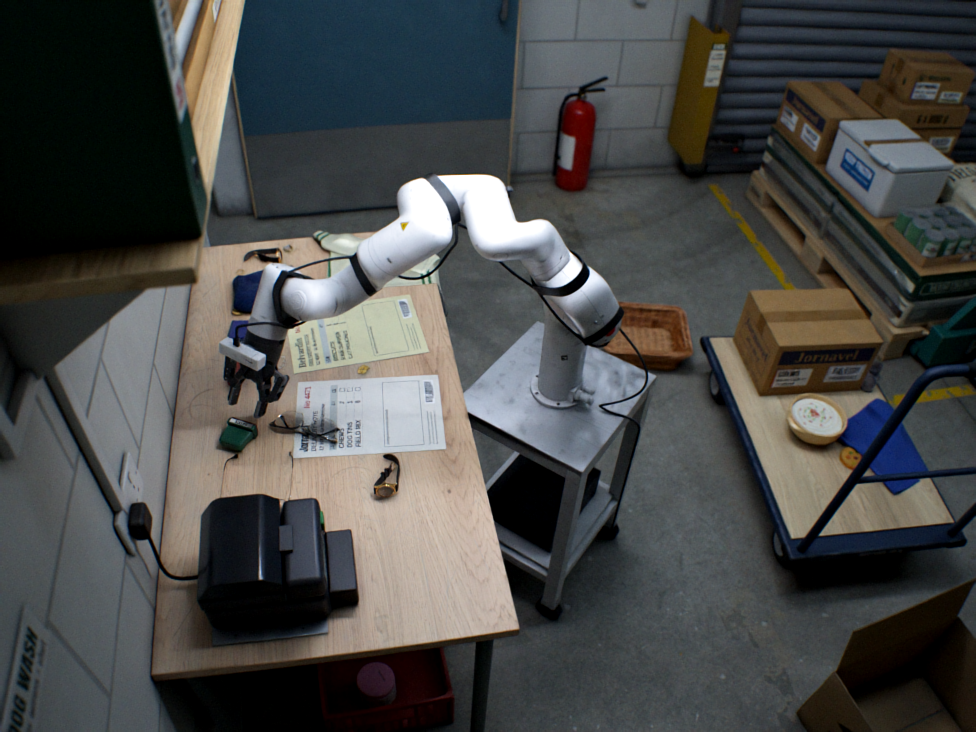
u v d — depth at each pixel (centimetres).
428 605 128.3
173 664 117.7
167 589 127.5
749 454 227.7
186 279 74.7
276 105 302.8
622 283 314.9
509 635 126.8
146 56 63.4
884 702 189.2
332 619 125.5
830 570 219.6
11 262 73.8
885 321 282.5
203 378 164.4
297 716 183.5
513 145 362.8
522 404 172.9
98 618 98.2
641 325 293.1
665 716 187.2
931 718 185.8
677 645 201.7
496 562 135.0
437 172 339.1
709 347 260.5
